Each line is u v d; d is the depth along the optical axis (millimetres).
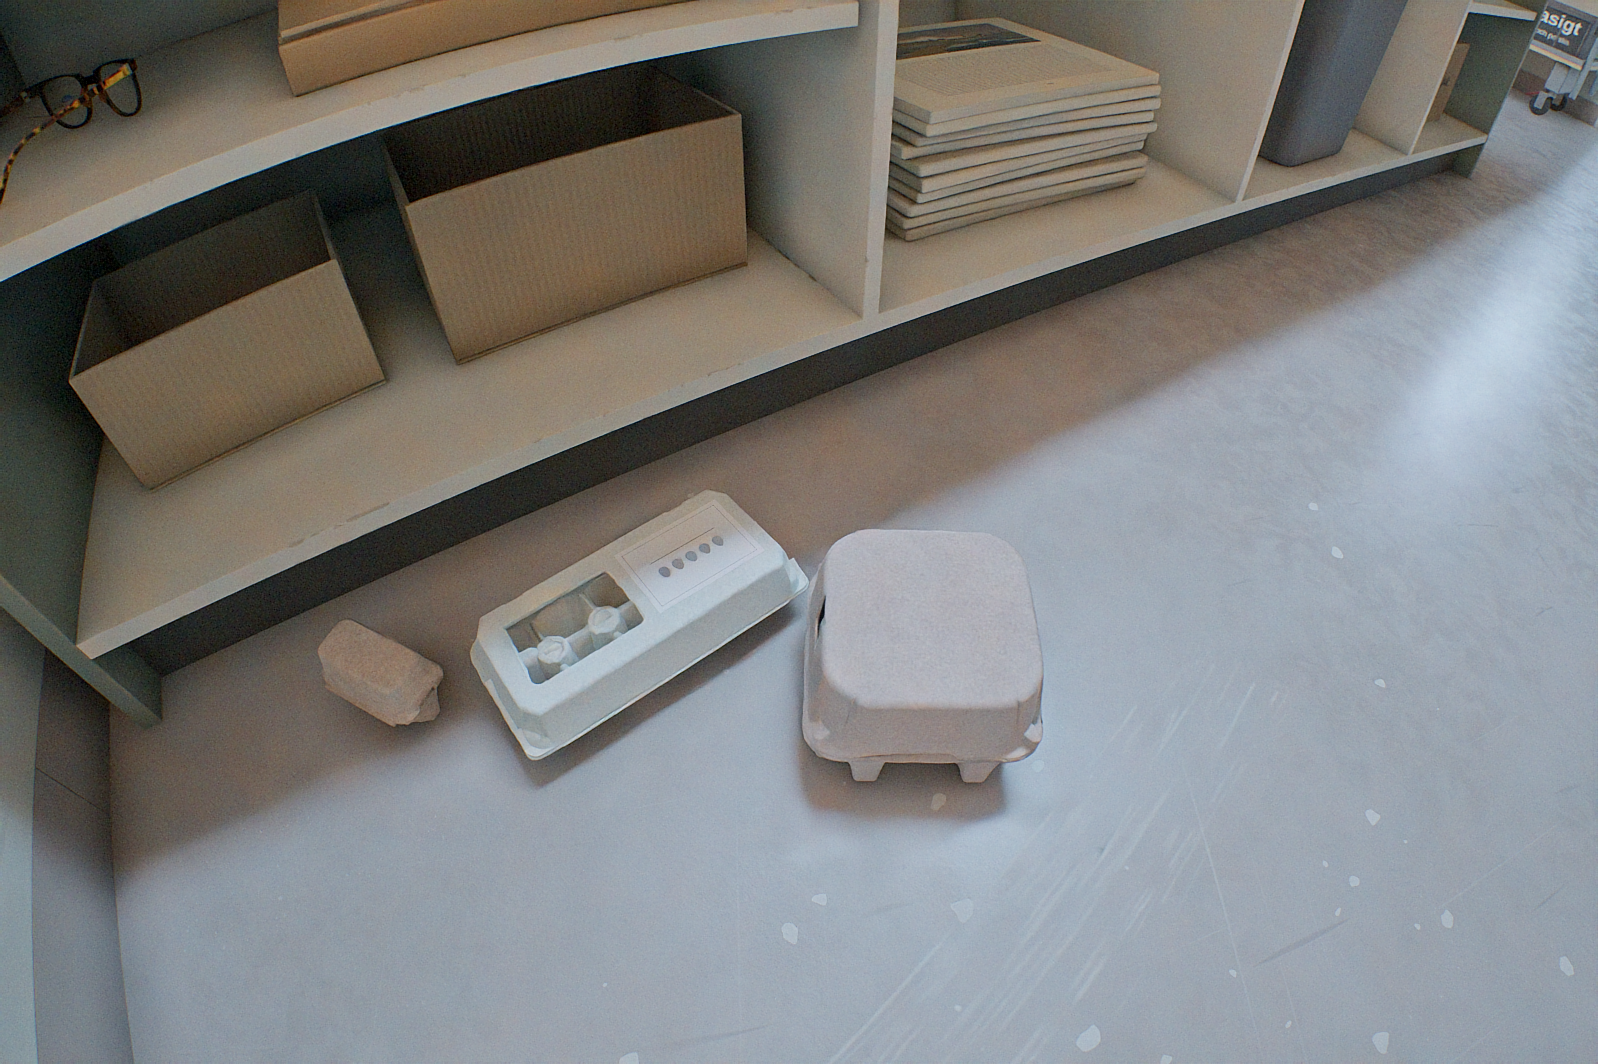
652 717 561
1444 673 562
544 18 450
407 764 529
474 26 430
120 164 356
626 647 525
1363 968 410
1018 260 772
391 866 475
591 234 645
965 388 816
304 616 617
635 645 526
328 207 883
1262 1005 404
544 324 679
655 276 710
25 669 442
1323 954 421
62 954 351
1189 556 659
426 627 612
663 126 790
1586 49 1858
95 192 328
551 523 690
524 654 527
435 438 592
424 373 651
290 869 466
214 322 512
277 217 649
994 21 952
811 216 695
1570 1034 351
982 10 1126
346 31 388
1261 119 818
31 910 343
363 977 421
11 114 536
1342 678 567
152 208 336
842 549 523
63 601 453
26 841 368
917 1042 408
